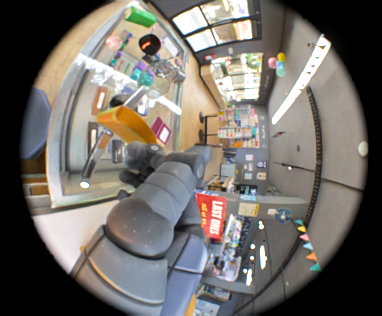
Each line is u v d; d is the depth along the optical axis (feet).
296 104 5.863
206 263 9.661
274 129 13.290
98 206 0.662
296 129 6.568
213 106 14.578
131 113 0.382
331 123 2.319
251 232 16.550
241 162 18.955
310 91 3.352
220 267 9.016
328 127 2.603
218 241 8.743
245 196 7.236
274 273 3.742
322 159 3.248
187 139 7.912
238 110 8.147
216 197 1.897
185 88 7.344
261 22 3.010
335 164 2.144
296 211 4.412
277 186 11.053
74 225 0.392
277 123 11.675
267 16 2.248
